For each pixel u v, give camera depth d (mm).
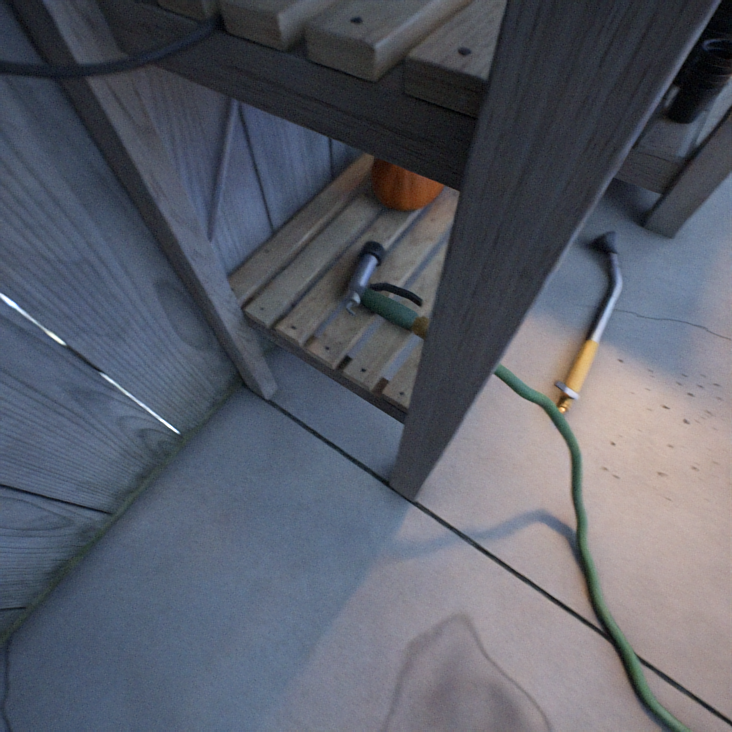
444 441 456
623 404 891
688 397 895
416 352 603
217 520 796
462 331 281
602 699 647
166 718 651
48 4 287
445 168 238
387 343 612
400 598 723
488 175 182
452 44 205
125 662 688
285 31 236
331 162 798
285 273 685
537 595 719
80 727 648
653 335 975
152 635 706
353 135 260
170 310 635
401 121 232
